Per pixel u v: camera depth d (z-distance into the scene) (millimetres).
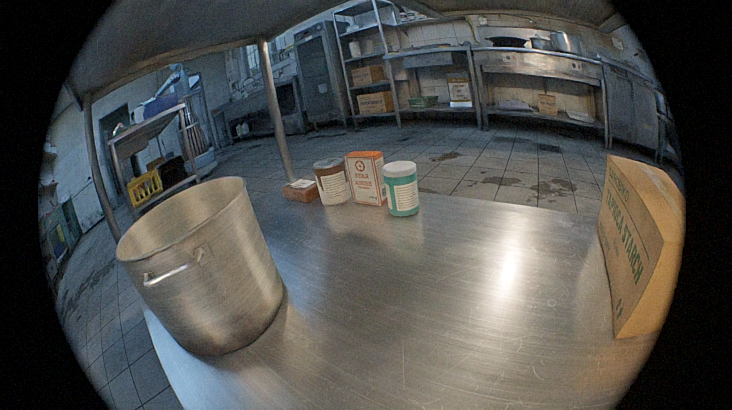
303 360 297
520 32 1713
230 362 292
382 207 661
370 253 499
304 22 3234
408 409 210
